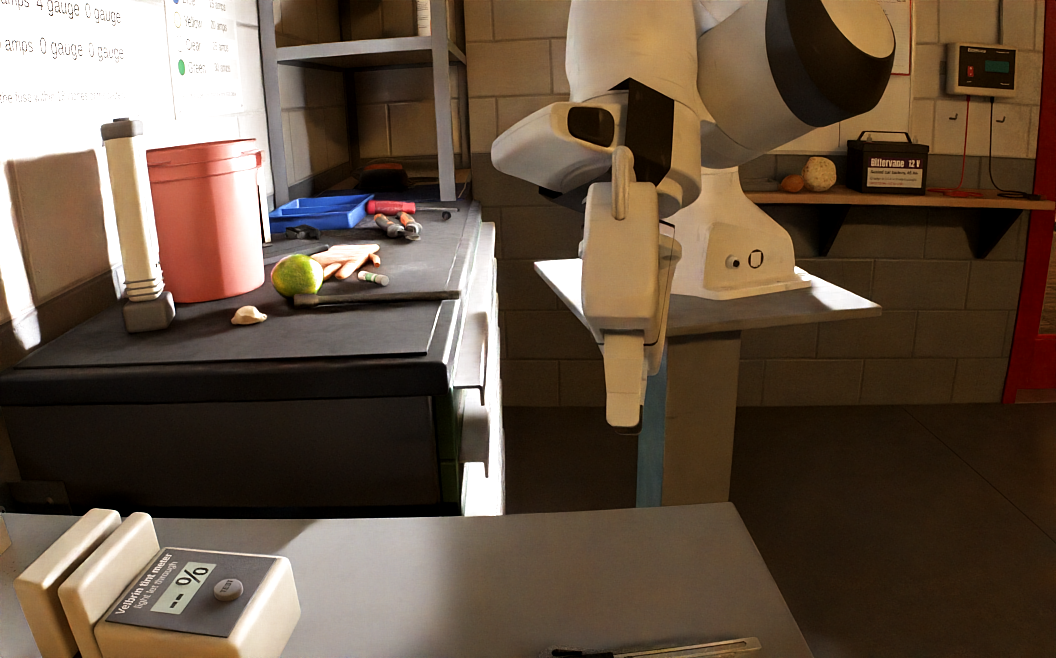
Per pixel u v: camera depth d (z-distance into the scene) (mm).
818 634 1621
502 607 465
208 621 377
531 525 558
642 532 541
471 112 2657
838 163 2562
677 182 434
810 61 398
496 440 1204
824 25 390
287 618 430
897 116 2466
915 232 2604
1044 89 2358
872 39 394
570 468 2489
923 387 2789
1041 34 2307
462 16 2530
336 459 726
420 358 702
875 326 2736
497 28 2550
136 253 786
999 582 1711
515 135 410
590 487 2361
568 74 471
